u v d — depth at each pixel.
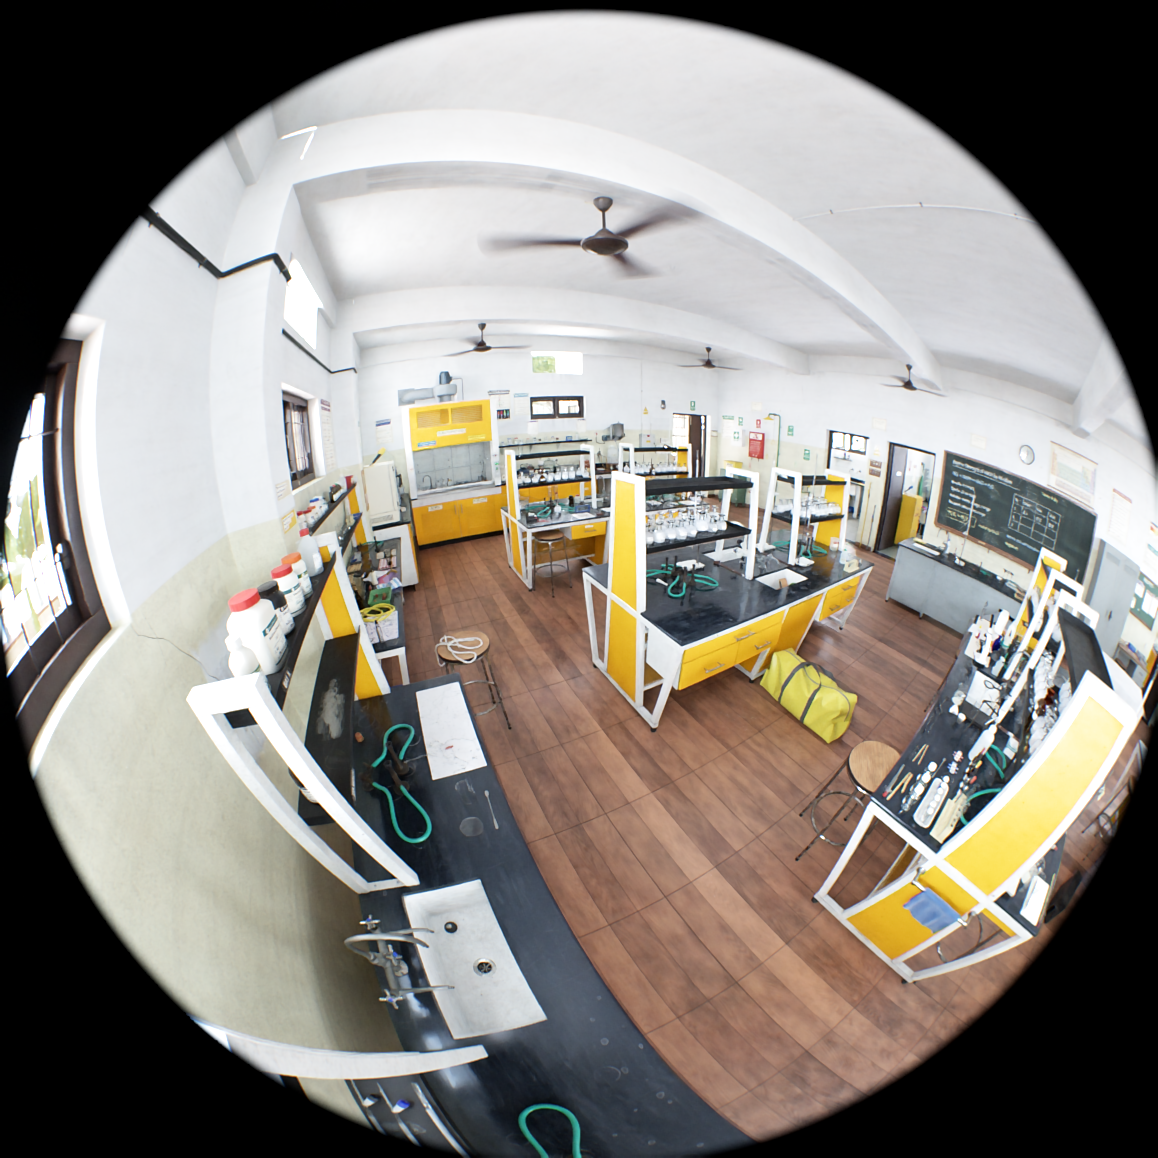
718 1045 0.543
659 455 8.045
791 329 4.154
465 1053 0.260
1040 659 1.186
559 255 2.496
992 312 1.044
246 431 0.853
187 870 0.262
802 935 0.973
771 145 0.643
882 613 3.607
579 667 3.061
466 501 5.883
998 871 0.338
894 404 4.325
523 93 0.432
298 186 0.440
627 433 7.495
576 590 4.375
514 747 2.276
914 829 0.728
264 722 0.441
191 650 0.620
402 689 1.578
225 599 0.882
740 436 7.737
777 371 6.344
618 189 1.032
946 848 0.577
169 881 0.185
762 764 2.028
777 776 1.922
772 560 2.952
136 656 0.367
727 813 1.743
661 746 2.259
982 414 2.841
